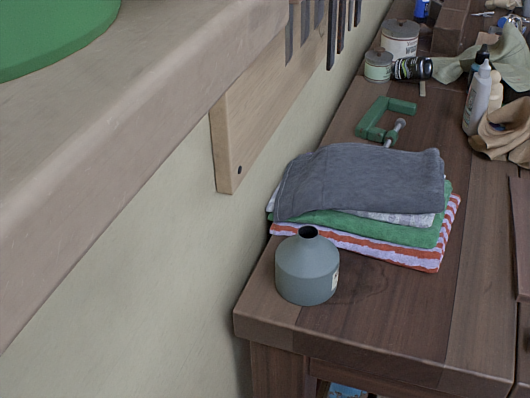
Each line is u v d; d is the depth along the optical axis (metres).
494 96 0.936
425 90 1.053
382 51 1.050
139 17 0.147
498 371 0.561
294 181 0.769
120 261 0.414
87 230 0.105
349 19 0.779
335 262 0.624
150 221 0.448
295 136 0.834
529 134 0.833
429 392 0.647
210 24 0.142
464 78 1.093
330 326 0.617
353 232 0.706
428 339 0.598
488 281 0.663
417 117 0.972
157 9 0.152
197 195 0.529
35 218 0.089
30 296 0.092
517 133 0.829
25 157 0.094
